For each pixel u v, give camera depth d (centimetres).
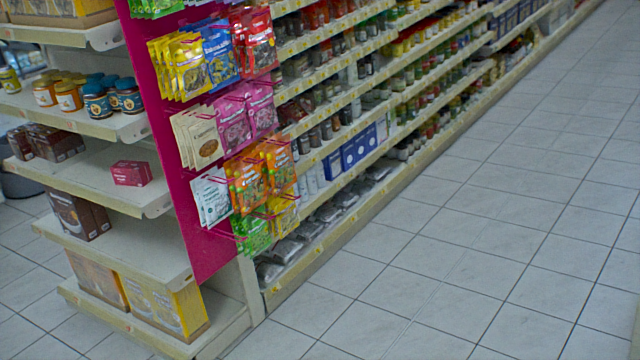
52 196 257.6
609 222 302.9
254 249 228.2
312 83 267.7
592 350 231.2
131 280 250.8
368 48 299.4
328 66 275.8
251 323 268.6
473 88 429.8
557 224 307.4
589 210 314.6
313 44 262.9
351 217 317.0
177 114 191.2
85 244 272.6
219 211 206.9
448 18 370.7
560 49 547.2
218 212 206.6
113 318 269.6
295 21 259.4
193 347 244.1
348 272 295.5
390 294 276.5
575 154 369.8
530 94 463.5
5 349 279.2
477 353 237.7
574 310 251.5
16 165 256.8
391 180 345.6
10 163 259.9
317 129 282.4
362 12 289.5
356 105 309.3
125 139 197.2
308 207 283.9
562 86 469.0
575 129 400.0
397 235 318.1
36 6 193.7
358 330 258.3
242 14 198.1
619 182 334.7
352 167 312.5
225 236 211.3
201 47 182.7
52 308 302.4
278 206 231.2
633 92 440.5
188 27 192.3
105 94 201.7
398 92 341.8
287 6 244.7
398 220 330.9
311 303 278.4
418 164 366.2
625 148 368.0
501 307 259.0
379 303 272.0
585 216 310.3
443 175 369.0
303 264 288.3
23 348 278.0
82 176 237.2
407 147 361.4
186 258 236.3
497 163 373.1
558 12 552.3
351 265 300.2
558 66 509.2
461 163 379.5
